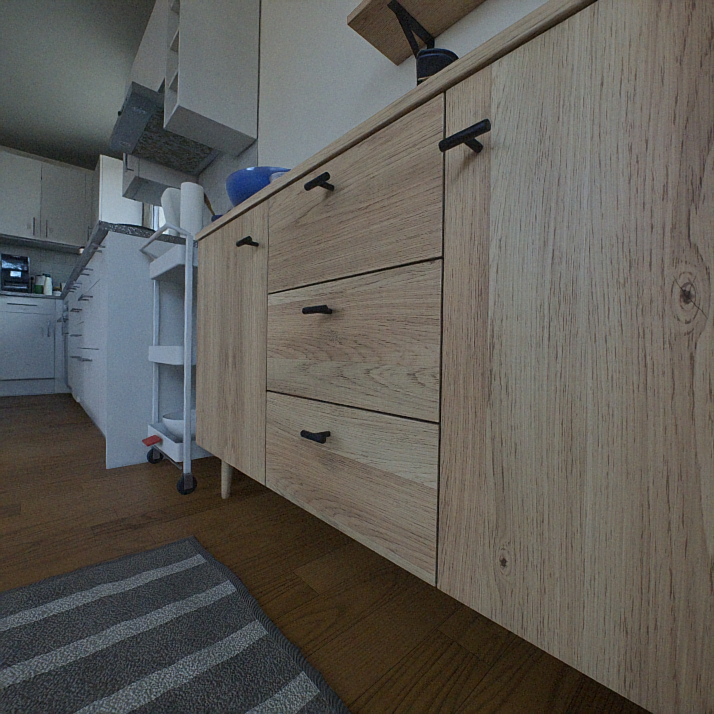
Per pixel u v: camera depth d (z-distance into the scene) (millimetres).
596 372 313
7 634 529
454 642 548
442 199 433
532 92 354
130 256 1334
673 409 274
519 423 363
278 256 718
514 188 367
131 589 644
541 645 345
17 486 1116
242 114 1620
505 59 374
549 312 342
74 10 1983
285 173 688
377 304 513
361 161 539
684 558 268
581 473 321
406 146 474
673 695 271
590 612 314
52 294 3311
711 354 259
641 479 289
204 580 671
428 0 834
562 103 333
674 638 272
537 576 348
